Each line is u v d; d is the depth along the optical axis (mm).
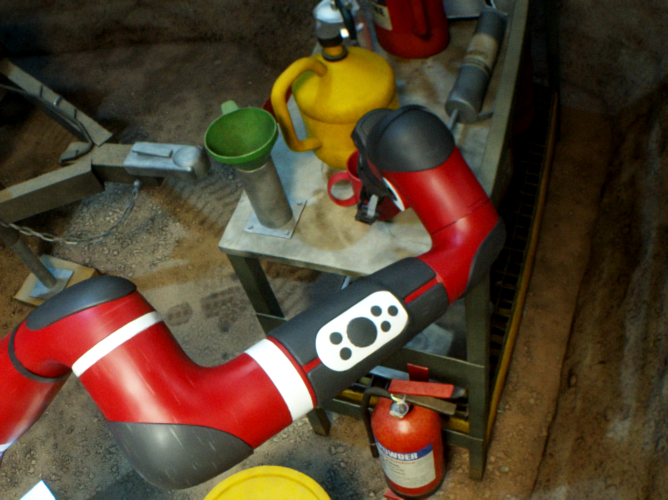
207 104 2590
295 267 2178
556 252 1891
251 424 740
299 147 1172
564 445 1606
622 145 1836
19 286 2550
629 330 1492
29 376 813
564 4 1931
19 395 849
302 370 742
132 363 724
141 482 2090
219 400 735
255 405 737
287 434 1989
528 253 1670
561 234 1904
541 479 1656
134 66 2838
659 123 1627
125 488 2100
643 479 1277
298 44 2433
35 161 2798
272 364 741
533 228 1689
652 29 1709
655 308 1411
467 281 759
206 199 2402
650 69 1759
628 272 1583
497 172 956
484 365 1236
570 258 1869
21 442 2289
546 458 1672
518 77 1019
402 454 1354
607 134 1959
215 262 2287
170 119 2623
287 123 1119
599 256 1758
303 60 1047
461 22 1276
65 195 2006
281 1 2482
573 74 2046
